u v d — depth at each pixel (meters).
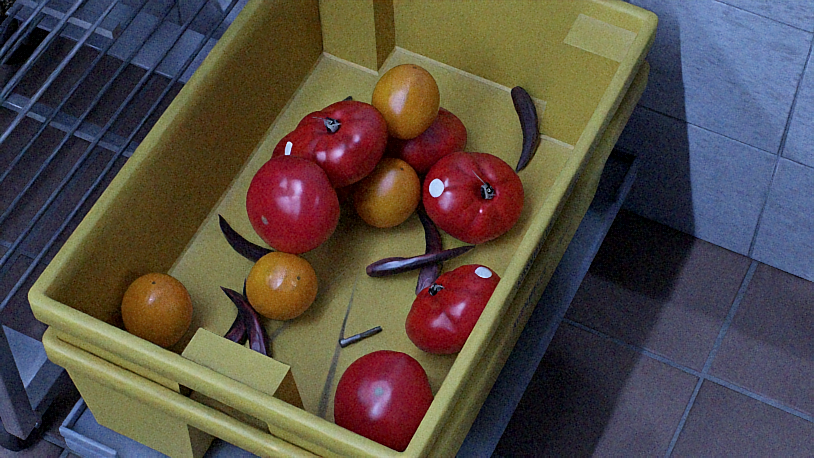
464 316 1.620
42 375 1.793
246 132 1.817
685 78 1.856
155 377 1.553
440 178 1.733
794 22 1.718
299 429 1.458
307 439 1.466
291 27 1.838
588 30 1.758
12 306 2.002
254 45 1.769
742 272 2.034
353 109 1.704
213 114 1.733
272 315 1.678
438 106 1.734
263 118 1.846
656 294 2.015
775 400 1.928
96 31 1.679
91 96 2.199
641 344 1.972
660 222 2.072
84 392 1.669
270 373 1.507
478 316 1.622
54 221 2.079
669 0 1.776
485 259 1.764
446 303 1.629
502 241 1.778
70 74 2.222
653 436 1.899
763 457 1.884
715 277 2.029
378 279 1.749
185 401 1.546
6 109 2.187
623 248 2.055
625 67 1.693
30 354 1.831
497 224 1.739
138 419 1.659
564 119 1.830
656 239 2.063
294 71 1.881
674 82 1.869
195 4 2.178
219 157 1.776
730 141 1.900
